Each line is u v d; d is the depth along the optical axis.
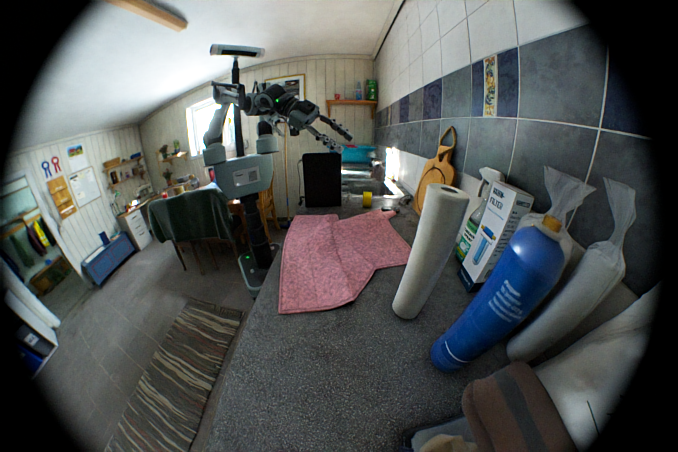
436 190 0.179
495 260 0.267
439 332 0.257
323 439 0.121
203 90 1.508
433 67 0.449
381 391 0.183
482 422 0.057
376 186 1.193
